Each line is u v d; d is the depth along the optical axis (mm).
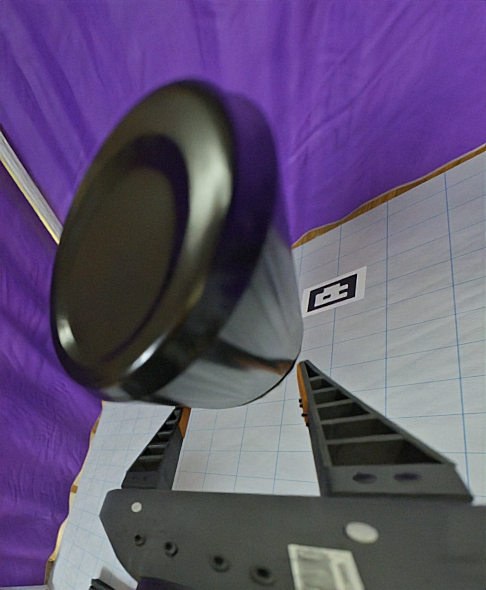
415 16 265
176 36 314
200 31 306
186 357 55
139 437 587
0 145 447
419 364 286
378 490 68
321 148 365
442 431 255
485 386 246
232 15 289
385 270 347
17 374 547
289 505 74
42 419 592
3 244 503
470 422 244
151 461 148
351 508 64
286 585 61
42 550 629
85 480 681
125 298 59
